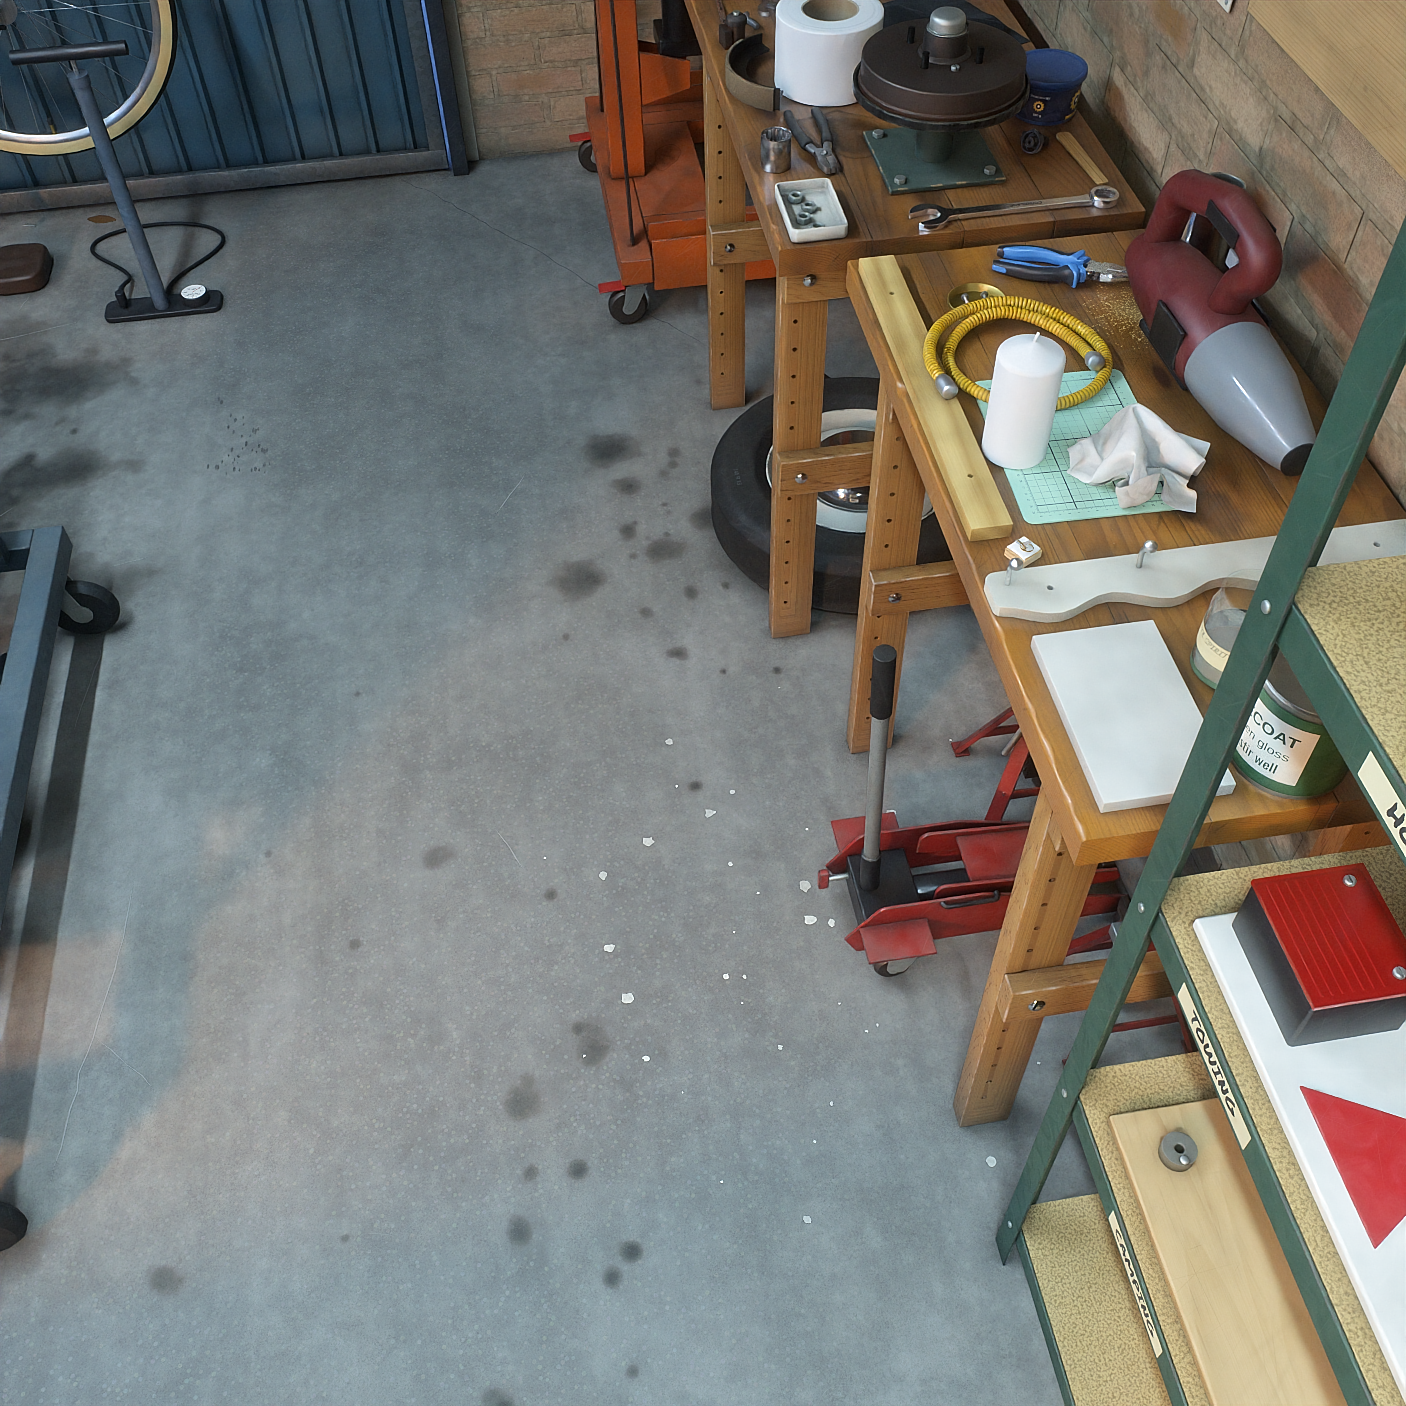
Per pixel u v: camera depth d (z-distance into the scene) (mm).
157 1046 2021
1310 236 1573
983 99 1760
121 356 3093
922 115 1773
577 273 3265
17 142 3052
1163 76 1864
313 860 2223
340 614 2570
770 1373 1722
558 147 3613
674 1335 1752
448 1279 1802
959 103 1757
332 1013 2049
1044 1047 1992
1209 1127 1380
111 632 2553
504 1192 1873
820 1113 1935
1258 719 1189
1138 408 1467
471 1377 1726
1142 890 1158
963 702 2405
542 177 3544
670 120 3363
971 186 1879
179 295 3216
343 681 2465
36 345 3126
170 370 3057
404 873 2203
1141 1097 1416
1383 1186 977
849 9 2016
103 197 3474
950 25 1765
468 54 3398
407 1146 1917
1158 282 1586
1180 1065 1438
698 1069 1981
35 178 3443
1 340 3141
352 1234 1841
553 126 3570
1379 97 1383
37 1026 2045
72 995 2077
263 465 2843
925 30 1789
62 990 2082
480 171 3569
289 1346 1753
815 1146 1905
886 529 1952
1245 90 1666
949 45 1778
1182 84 1816
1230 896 1149
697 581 2606
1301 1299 1275
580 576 2621
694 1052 1998
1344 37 1427
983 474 1478
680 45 2997
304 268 3301
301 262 3318
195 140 3436
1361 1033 1049
